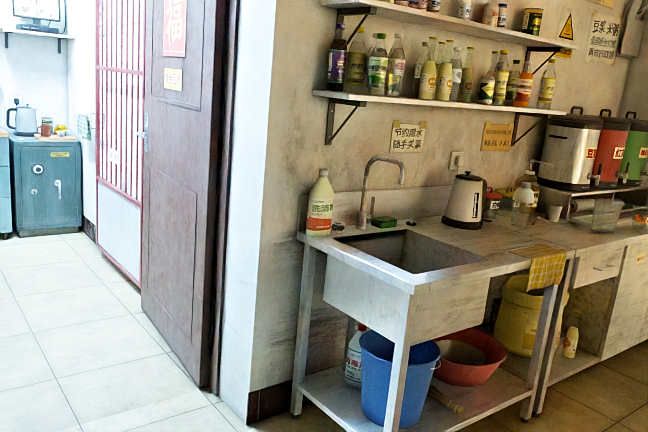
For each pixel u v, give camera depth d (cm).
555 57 289.0
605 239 244.5
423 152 244.9
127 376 247.5
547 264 210.1
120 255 355.6
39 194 416.1
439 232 229.2
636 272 271.6
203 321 235.3
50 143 412.0
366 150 223.8
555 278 216.1
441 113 245.8
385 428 182.9
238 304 218.9
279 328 218.8
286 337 222.2
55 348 265.3
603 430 240.9
